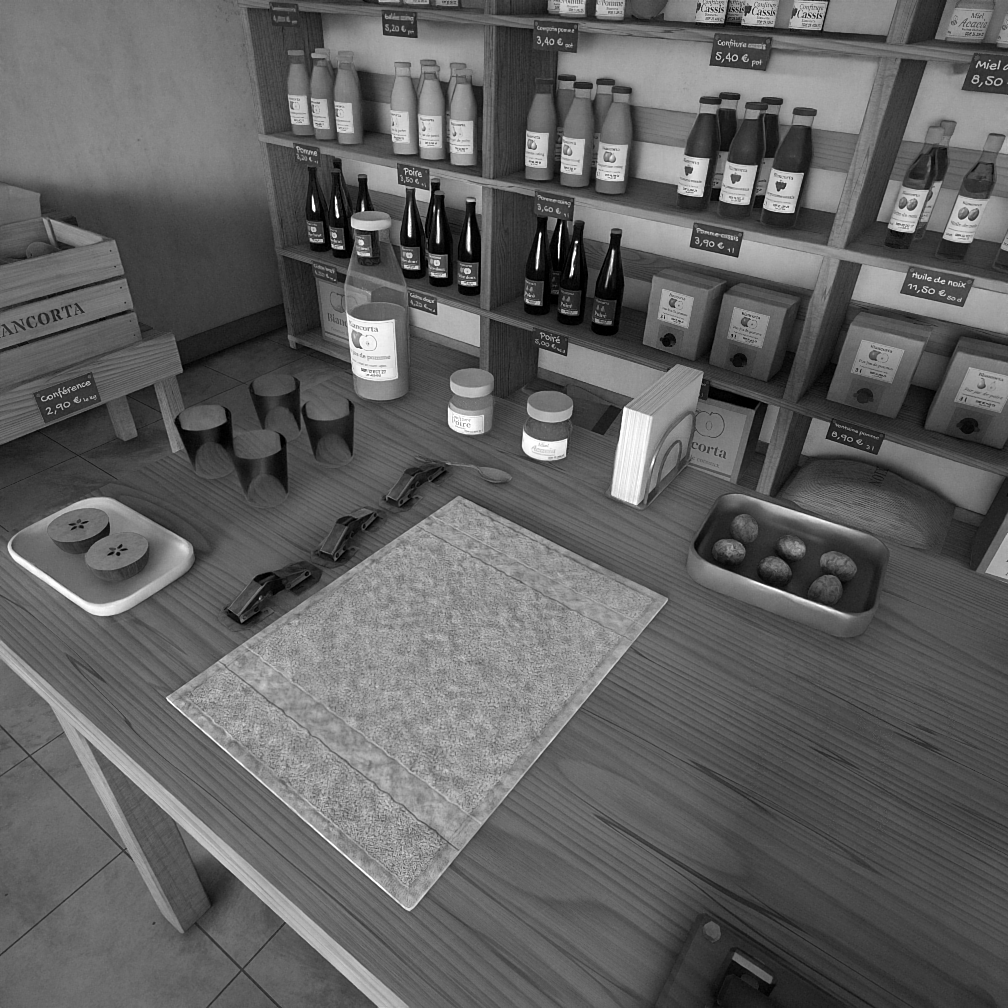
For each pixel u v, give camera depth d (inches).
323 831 21.03
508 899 19.80
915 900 20.10
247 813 21.57
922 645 28.00
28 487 86.21
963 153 66.77
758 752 23.86
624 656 27.07
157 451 93.46
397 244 113.21
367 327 39.34
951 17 63.14
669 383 34.36
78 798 54.41
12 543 30.29
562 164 79.49
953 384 67.55
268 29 95.37
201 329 114.44
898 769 23.49
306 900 19.61
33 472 88.76
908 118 67.75
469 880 20.19
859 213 64.97
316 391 43.24
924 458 82.12
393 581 29.75
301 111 98.02
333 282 106.19
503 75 77.88
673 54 77.54
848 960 18.80
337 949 18.72
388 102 101.12
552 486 35.96
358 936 18.91
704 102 68.59
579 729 24.38
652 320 82.98
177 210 104.06
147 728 23.85
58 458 91.43
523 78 80.81
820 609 27.77
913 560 32.17
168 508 33.52
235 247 114.05
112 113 92.25
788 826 21.78
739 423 81.97
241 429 39.43
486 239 87.28
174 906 45.11
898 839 21.54
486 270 89.47
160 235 103.35
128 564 28.66
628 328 89.03
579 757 23.50
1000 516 71.27
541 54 81.85
